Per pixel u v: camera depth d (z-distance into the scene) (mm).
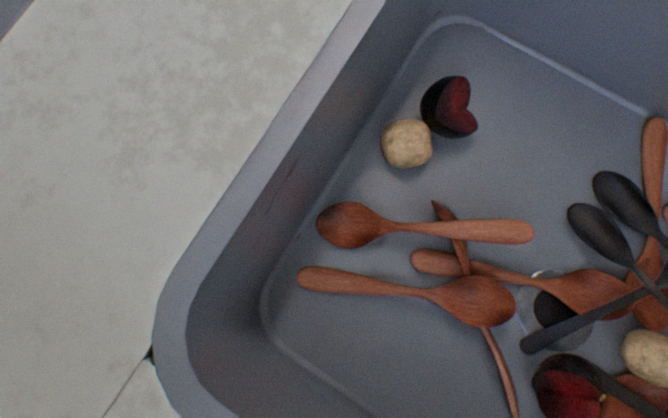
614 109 630
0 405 368
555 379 533
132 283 383
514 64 643
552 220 604
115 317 379
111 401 368
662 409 552
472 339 578
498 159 619
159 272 385
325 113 442
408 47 626
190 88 414
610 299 577
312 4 428
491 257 596
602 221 593
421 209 608
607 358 573
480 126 628
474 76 641
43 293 383
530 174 615
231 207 393
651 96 603
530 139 624
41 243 390
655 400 557
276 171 403
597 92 635
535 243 598
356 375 572
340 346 578
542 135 624
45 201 397
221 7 428
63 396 369
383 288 569
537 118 629
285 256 597
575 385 526
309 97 410
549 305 584
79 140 406
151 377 370
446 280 591
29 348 375
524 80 639
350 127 569
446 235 554
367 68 493
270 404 418
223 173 399
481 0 620
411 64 645
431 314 584
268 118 408
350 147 621
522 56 645
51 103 413
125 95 413
